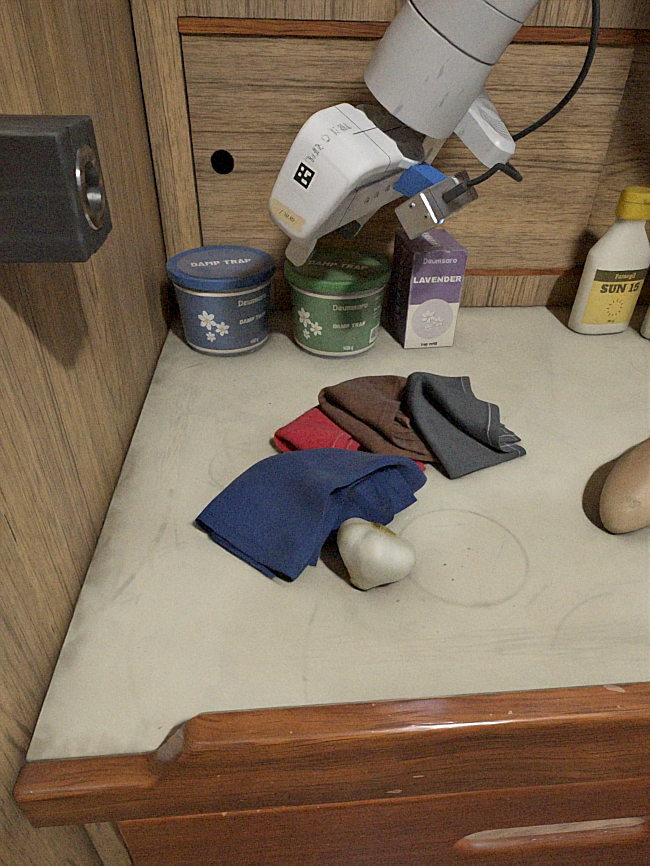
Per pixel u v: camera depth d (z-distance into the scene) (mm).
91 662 304
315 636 320
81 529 354
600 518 403
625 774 283
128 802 256
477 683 299
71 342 346
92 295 388
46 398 307
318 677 299
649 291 715
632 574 361
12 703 259
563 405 525
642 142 628
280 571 343
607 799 332
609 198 660
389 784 268
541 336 645
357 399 445
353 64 555
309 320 569
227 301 548
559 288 703
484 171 622
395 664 307
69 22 360
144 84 545
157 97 552
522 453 456
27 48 297
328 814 312
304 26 531
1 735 248
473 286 692
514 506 411
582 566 366
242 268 562
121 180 471
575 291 707
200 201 616
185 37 532
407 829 333
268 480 390
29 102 297
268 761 245
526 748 258
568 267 694
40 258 238
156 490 417
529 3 338
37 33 310
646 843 379
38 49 311
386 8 527
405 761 256
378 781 265
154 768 253
